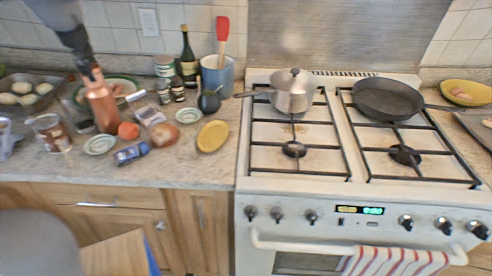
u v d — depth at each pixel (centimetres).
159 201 97.8
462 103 113.3
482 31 112.6
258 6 109.2
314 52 120.4
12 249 40.9
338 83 121.6
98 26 118.5
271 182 84.9
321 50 119.7
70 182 88.1
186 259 132.2
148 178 85.8
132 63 127.8
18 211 45.5
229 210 103.1
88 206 102.4
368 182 86.6
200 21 114.7
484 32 112.8
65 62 129.4
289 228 90.6
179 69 128.4
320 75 121.0
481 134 101.4
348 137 101.2
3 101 108.7
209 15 112.9
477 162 93.8
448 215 83.8
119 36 120.9
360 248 85.8
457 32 112.7
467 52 117.9
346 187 84.2
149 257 95.6
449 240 89.5
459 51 117.7
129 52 125.7
